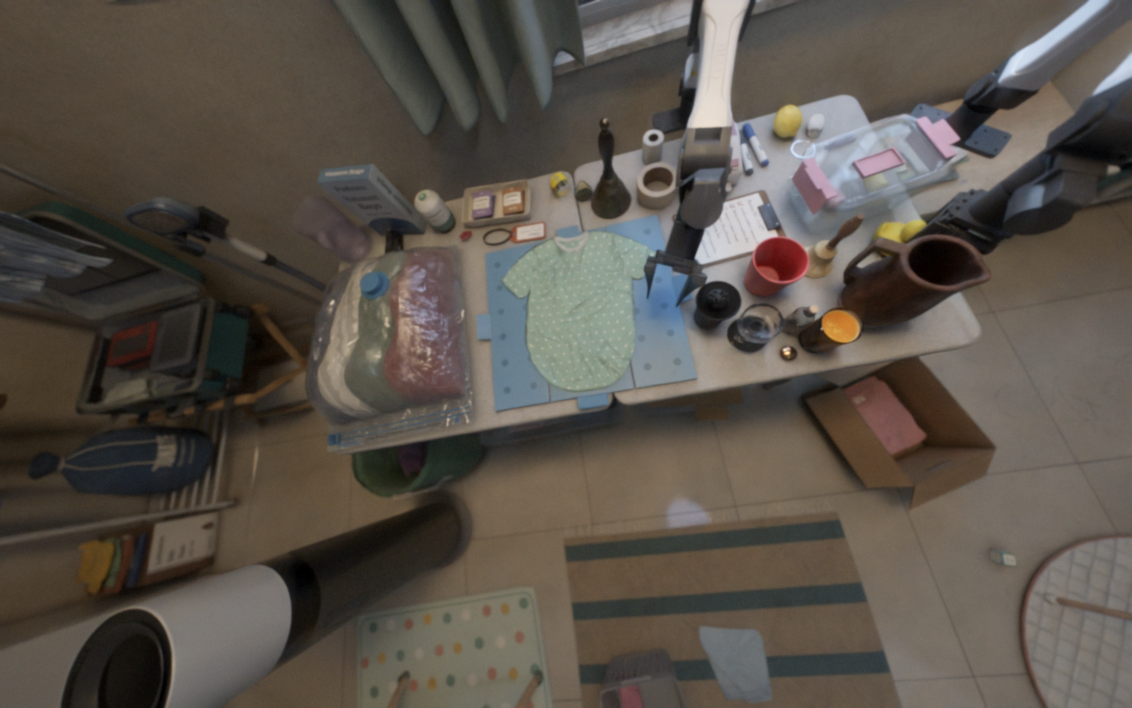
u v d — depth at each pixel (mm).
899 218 710
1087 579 1033
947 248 530
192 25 644
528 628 1287
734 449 1324
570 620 1271
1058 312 1249
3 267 645
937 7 816
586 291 785
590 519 1351
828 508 1218
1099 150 410
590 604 1269
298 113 824
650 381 707
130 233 1097
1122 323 1205
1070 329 1229
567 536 1350
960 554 1119
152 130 811
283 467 1666
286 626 685
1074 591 1031
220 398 1732
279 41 687
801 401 1326
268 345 1888
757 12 745
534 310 797
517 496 1426
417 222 900
